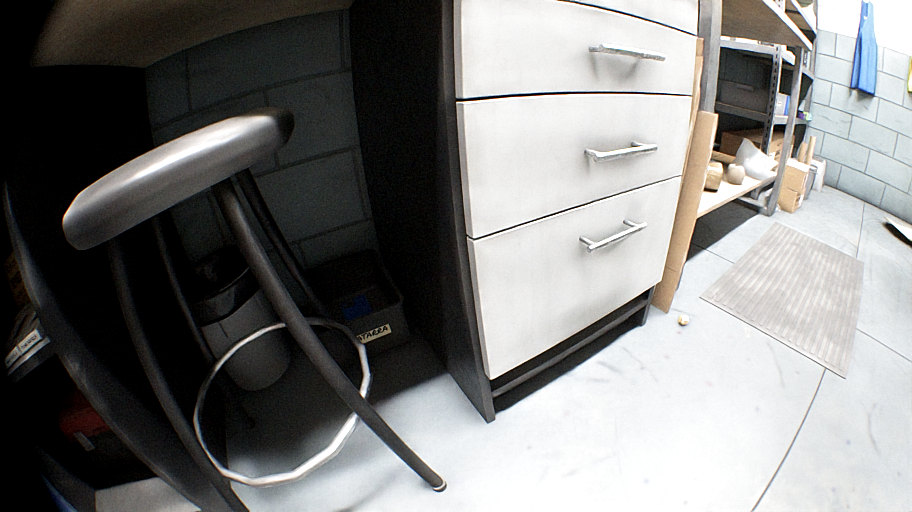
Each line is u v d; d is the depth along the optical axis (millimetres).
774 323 787
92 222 82
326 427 522
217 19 313
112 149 222
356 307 799
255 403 528
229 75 477
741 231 1274
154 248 377
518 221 404
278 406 538
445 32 273
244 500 335
